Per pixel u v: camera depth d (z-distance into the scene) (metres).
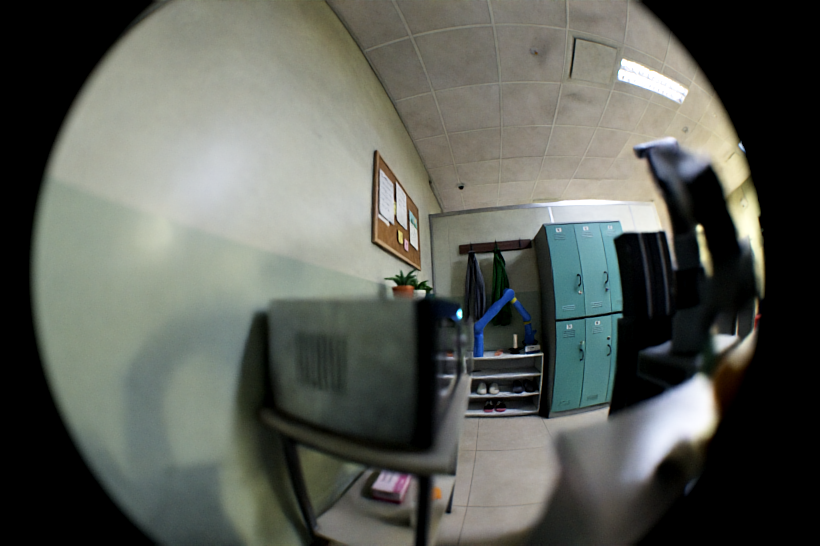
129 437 0.105
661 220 3.046
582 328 1.483
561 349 1.527
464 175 2.890
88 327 0.099
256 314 0.494
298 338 0.434
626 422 0.120
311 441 0.359
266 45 0.412
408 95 1.601
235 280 0.445
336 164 0.875
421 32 0.953
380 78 1.402
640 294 0.411
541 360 1.691
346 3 0.672
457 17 0.785
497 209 2.348
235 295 0.442
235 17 0.236
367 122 1.184
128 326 0.188
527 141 2.040
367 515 0.469
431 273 2.477
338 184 0.888
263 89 0.466
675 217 0.222
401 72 1.346
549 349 1.718
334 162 0.861
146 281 0.237
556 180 2.711
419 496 0.296
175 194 0.291
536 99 1.420
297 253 0.656
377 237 1.181
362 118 1.121
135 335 0.200
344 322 0.400
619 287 1.383
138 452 0.106
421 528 0.270
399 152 1.747
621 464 0.069
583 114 1.388
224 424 0.334
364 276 1.054
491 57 1.097
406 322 0.360
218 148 0.376
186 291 0.323
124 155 0.152
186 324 0.314
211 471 0.244
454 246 2.471
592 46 0.595
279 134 0.565
